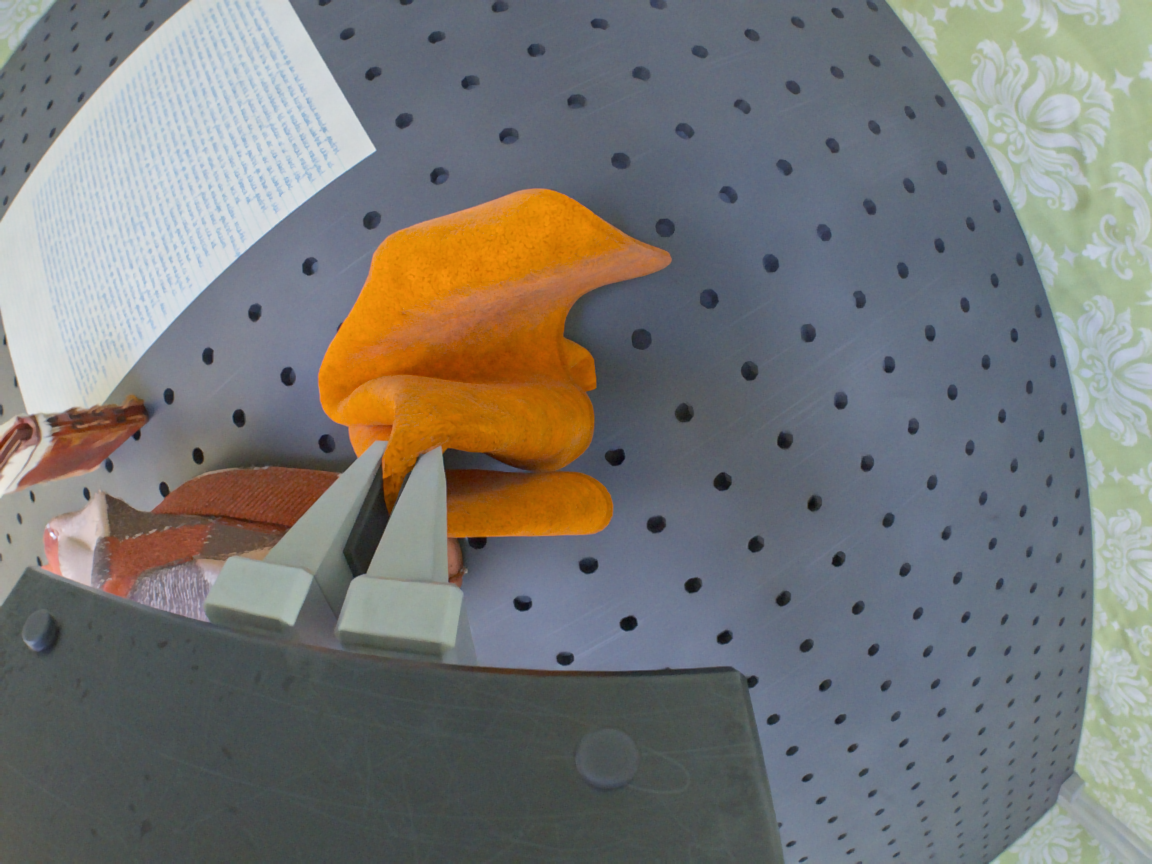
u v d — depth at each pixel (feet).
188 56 0.744
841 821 1.147
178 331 0.850
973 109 0.839
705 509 0.964
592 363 0.884
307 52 0.782
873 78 0.858
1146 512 0.804
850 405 0.956
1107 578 1.034
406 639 0.184
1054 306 0.945
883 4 0.825
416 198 0.854
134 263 0.816
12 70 0.617
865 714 1.076
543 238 0.454
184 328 0.851
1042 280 0.947
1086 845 0.990
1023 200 0.868
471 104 0.833
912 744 1.117
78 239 0.785
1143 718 0.838
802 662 1.032
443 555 0.286
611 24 0.820
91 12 0.647
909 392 0.961
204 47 0.746
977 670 1.098
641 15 0.819
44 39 0.625
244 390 0.879
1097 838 0.958
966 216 0.915
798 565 0.995
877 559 1.009
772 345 0.930
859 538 0.998
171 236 0.817
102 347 0.834
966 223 0.947
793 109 0.865
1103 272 0.720
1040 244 0.890
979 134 0.876
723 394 0.937
